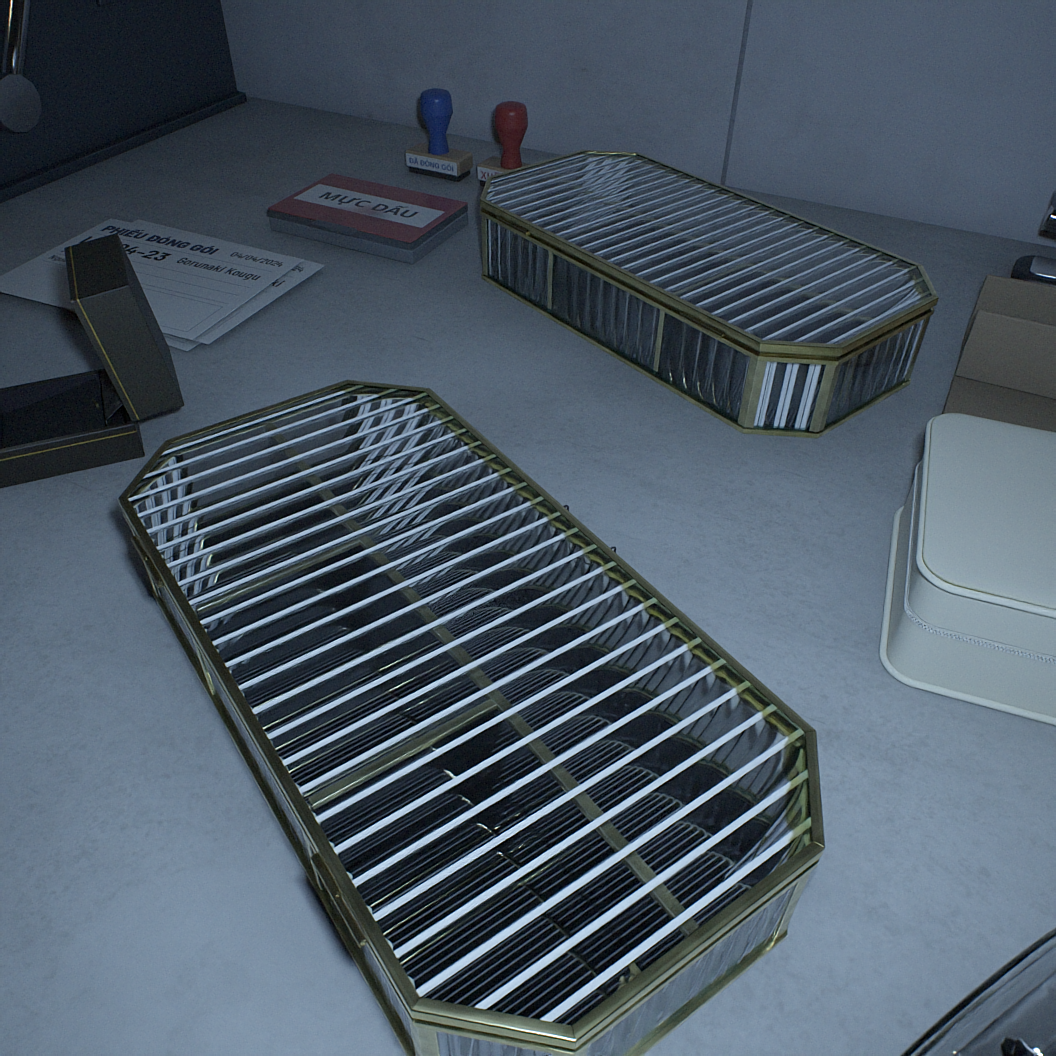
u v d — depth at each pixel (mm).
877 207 640
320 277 551
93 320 369
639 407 449
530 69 695
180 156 701
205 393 455
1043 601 282
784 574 362
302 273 545
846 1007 240
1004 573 291
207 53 759
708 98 649
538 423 438
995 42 554
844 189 643
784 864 218
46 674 320
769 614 345
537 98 706
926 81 582
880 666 327
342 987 242
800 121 630
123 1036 233
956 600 293
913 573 315
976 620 295
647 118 677
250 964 246
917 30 568
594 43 662
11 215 615
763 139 648
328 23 750
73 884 263
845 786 290
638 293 449
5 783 287
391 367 475
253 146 719
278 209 589
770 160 654
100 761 294
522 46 688
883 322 416
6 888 262
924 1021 237
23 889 262
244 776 290
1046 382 449
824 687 319
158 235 578
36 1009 237
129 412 399
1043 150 575
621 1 637
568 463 415
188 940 251
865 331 410
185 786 287
